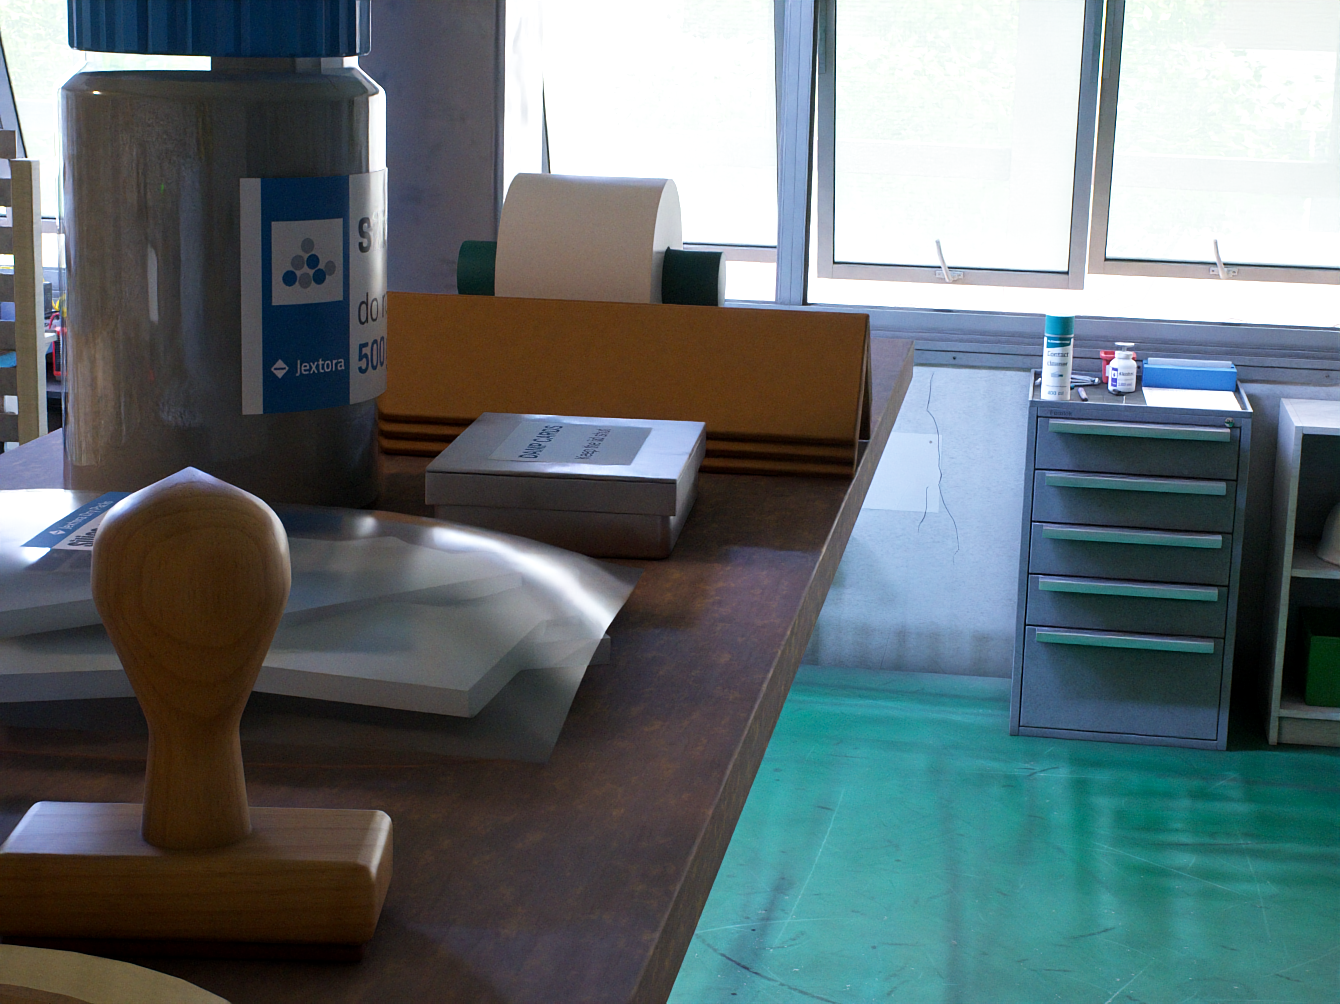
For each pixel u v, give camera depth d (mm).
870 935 4463
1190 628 5561
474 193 1189
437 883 423
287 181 660
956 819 5097
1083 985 4265
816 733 5656
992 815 5128
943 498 6079
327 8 667
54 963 325
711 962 4321
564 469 661
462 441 697
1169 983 4283
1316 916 4613
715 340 796
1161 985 4273
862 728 5703
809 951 4382
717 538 690
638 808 464
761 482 769
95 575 380
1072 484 5502
